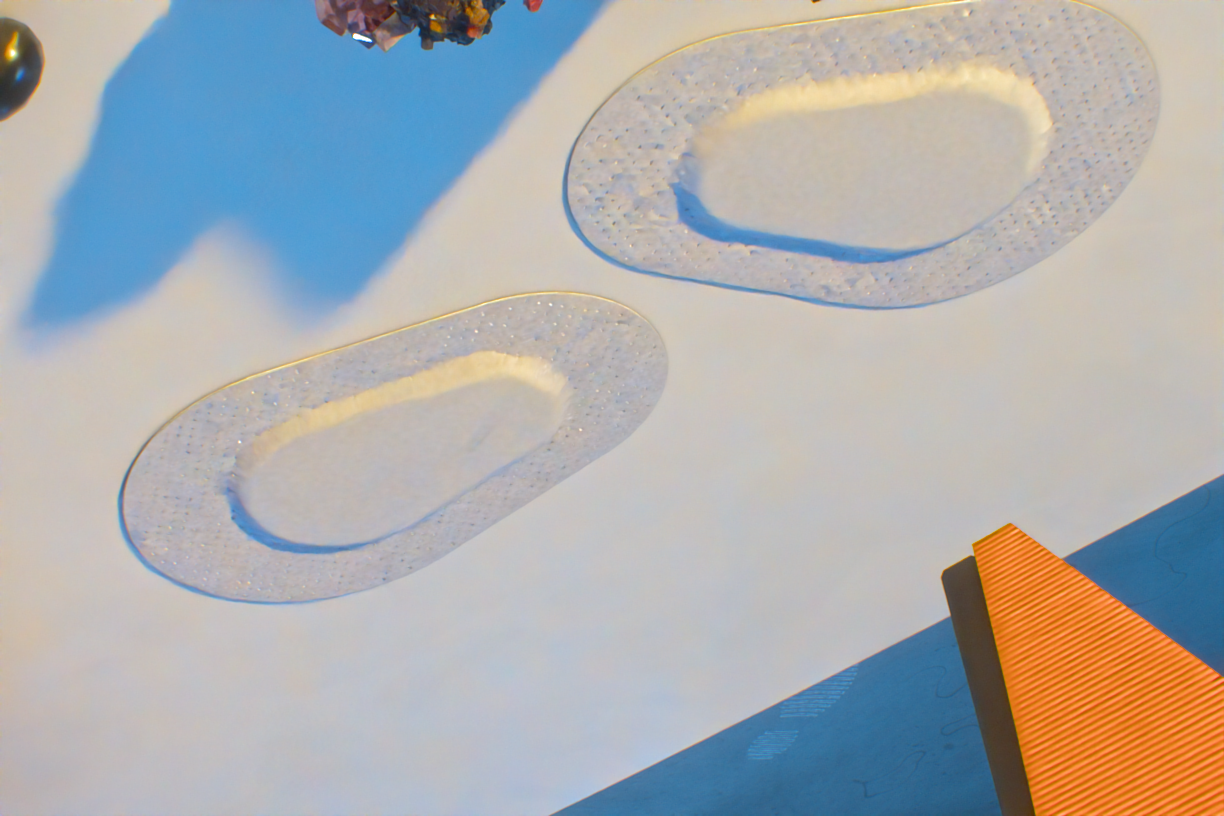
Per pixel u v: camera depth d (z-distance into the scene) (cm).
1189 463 35.2
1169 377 32.8
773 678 37.8
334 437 28.6
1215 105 27.5
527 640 34.7
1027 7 25.1
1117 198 28.7
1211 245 30.1
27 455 27.7
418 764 37.4
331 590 32.0
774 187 26.5
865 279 28.8
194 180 24.3
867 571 35.5
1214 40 26.5
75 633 31.4
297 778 36.8
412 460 29.4
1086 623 8.6
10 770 34.3
